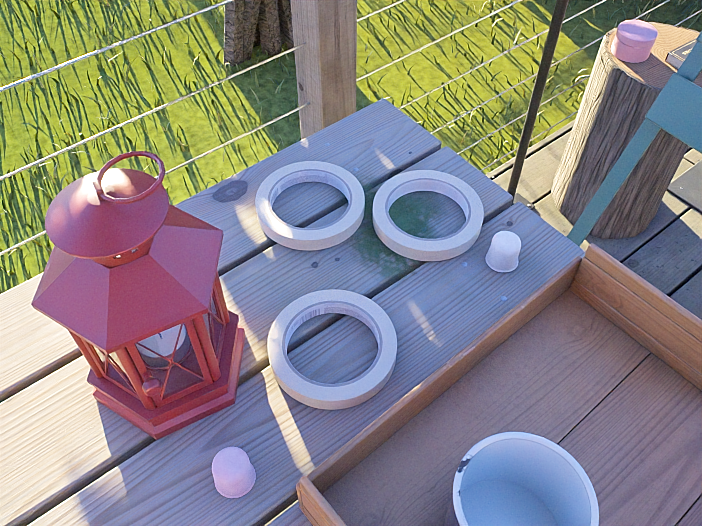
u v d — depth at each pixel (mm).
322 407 513
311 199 656
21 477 482
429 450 490
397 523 457
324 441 499
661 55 1332
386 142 709
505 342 547
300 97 1072
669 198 1664
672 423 503
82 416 512
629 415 507
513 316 518
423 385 478
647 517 459
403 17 2237
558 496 438
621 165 855
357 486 473
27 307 576
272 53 2122
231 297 582
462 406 512
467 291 586
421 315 570
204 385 492
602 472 479
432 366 539
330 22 930
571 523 425
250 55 2103
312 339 555
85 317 403
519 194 1666
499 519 455
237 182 671
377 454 488
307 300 561
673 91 778
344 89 1037
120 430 505
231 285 590
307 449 495
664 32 1383
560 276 541
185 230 434
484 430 499
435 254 598
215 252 442
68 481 480
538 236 626
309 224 648
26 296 583
